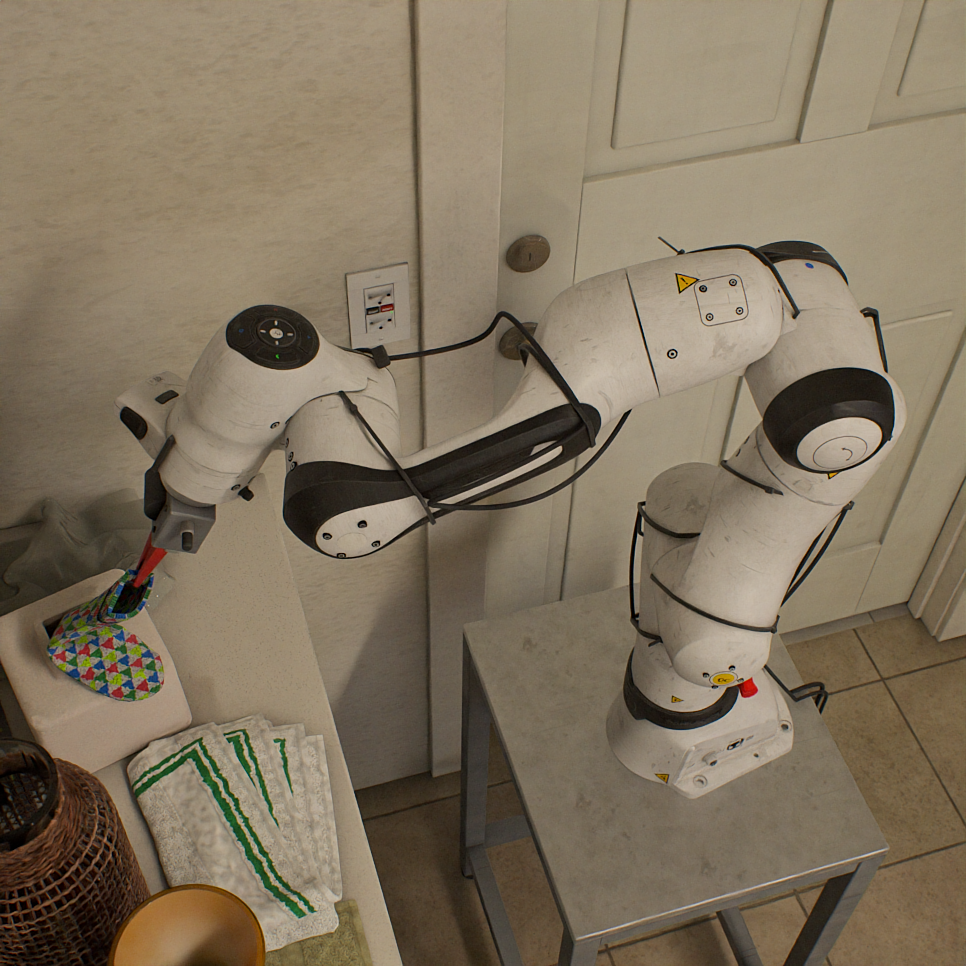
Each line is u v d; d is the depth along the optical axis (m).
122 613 1.373
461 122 1.390
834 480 1.238
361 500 1.078
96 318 1.464
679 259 1.103
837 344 1.111
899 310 2.014
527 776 1.651
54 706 1.376
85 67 1.241
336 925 1.346
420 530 1.920
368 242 1.495
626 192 1.661
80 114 1.275
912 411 2.212
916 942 2.292
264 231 1.442
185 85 1.285
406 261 1.532
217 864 1.368
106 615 1.312
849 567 2.532
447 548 1.944
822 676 2.610
